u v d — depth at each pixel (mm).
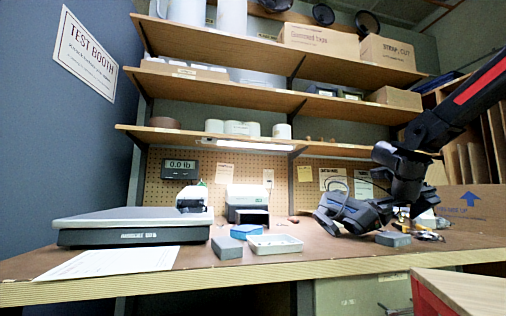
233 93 936
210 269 341
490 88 301
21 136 499
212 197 1012
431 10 1692
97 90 767
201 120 1100
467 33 1471
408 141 402
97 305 814
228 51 995
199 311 960
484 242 559
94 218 427
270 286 684
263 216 771
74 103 661
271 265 367
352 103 1016
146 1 1662
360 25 1413
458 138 1125
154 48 984
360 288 426
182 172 943
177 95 967
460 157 1045
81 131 696
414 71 1148
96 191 784
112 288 304
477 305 252
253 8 1267
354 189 1222
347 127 1329
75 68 658
